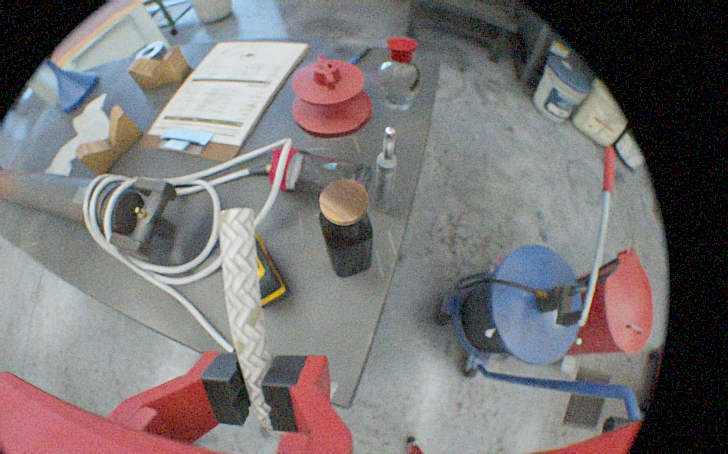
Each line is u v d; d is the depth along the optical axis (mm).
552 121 1329
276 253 413
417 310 1250
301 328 391
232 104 474
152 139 489
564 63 1002
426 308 1247
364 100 429
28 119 2239
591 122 1145
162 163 475
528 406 1095
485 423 1115
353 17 1677
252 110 464
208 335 404
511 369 1143
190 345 405
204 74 507
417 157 415
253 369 84
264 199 431
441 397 1169
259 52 500
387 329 1252
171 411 76
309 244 410
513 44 1450
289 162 370
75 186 353
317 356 89
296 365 86
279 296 379
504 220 1268
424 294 1259
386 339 1245
